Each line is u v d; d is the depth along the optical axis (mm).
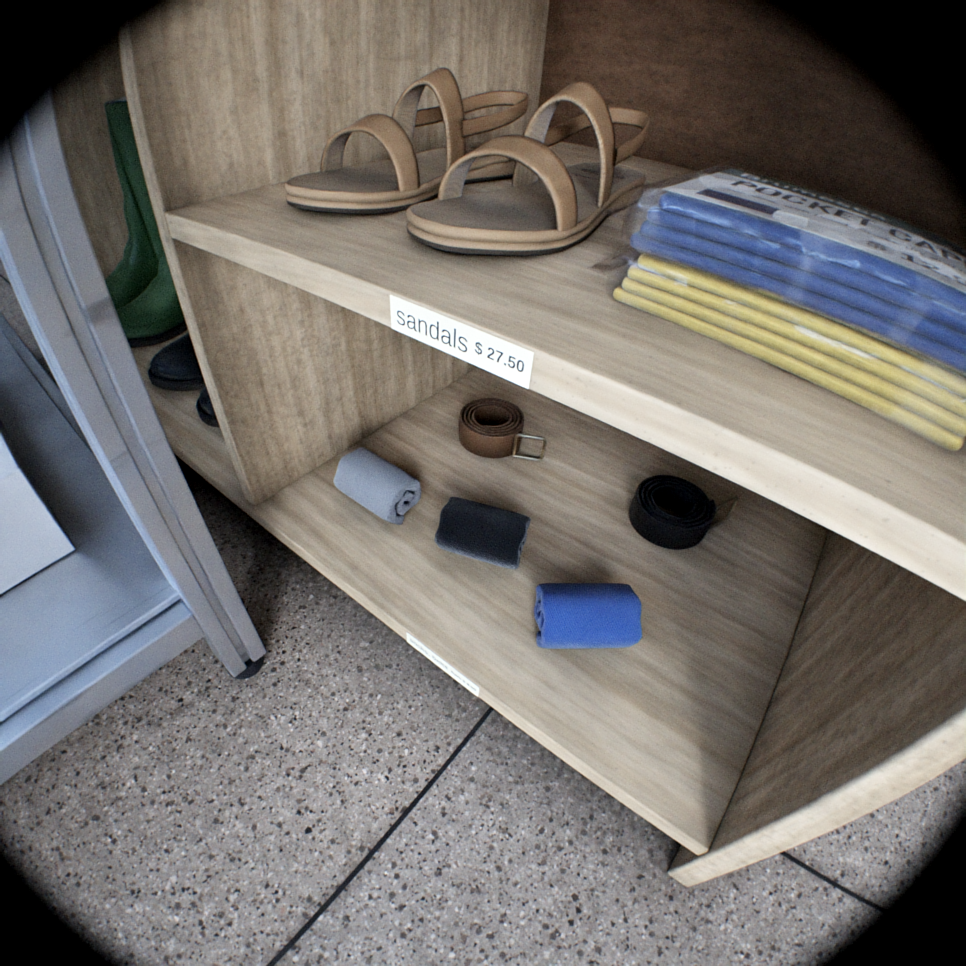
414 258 284
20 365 660
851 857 408
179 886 378
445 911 383
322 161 371
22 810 399
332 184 345
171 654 415
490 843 423
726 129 506
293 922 369
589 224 317
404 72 443
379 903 385
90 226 893
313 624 569
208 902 373
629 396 198
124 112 718
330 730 486
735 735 409
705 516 543
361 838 420
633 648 466
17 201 193
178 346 712
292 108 382
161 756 454
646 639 473
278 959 348
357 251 289
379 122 335
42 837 386
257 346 473
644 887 399
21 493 375
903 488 163
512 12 498
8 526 377
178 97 312
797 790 272
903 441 183
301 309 493
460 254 292
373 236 309
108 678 373
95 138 815
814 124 450
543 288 262
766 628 486
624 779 383
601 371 204
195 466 622
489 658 453
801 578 532
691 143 536
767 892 392
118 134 742
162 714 483
